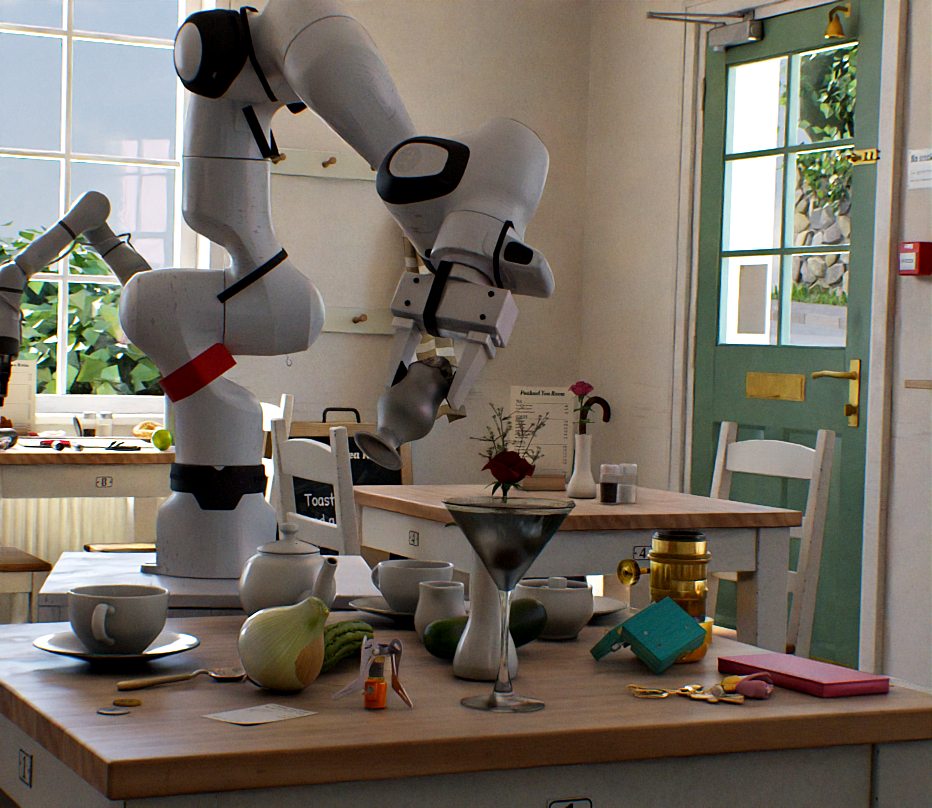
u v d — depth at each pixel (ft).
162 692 5.781
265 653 5.735
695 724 5.571
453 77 21.825
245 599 6.972
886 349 17.521
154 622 6.194
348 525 12.030
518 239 6.854
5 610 18.132
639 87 21.553
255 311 8.190
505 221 6.811
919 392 17.234
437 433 21.931
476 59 21.936
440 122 21.781
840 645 18.217
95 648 6.189
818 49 18.683
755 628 12.823
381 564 7.306
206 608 7.712
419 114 21.669
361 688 5.588
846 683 6.053
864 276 17.958
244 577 6.991
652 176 21.283
